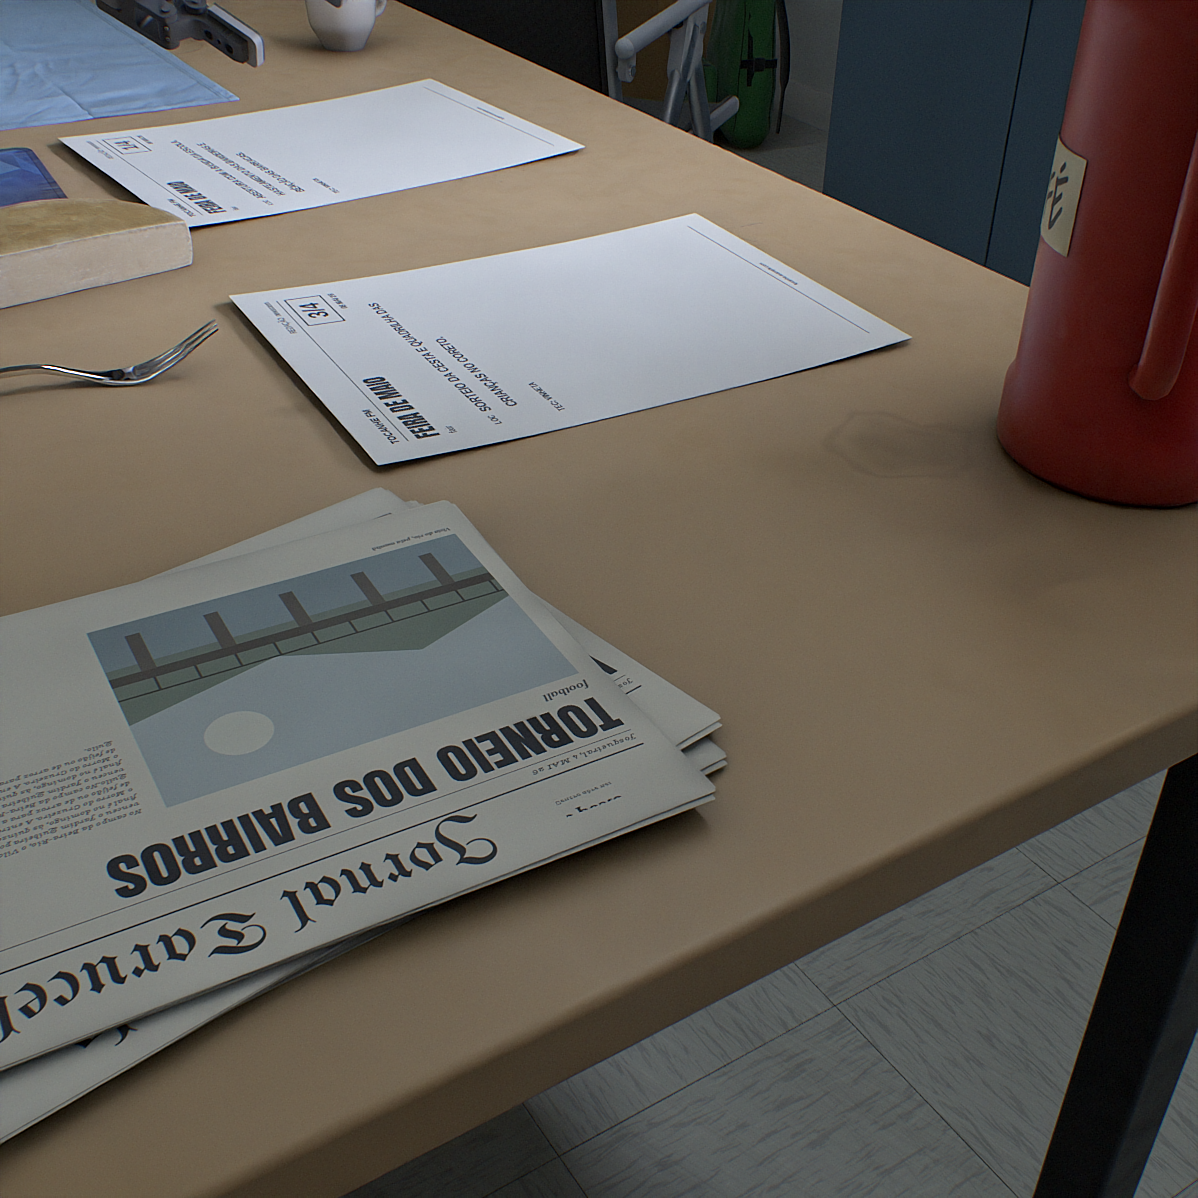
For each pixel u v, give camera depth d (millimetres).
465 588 538
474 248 853
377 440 644
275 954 390
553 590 555
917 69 2542
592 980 397
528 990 393
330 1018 384
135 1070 369
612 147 1024
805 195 948
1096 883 1484
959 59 2454
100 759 454
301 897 407
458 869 418
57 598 543
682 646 527
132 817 433
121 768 451
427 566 550
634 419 676
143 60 1184
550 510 605
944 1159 1212
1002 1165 1208
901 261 853
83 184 930
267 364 715
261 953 390
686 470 637
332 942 394
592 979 397
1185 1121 1249
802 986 1362
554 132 1050
